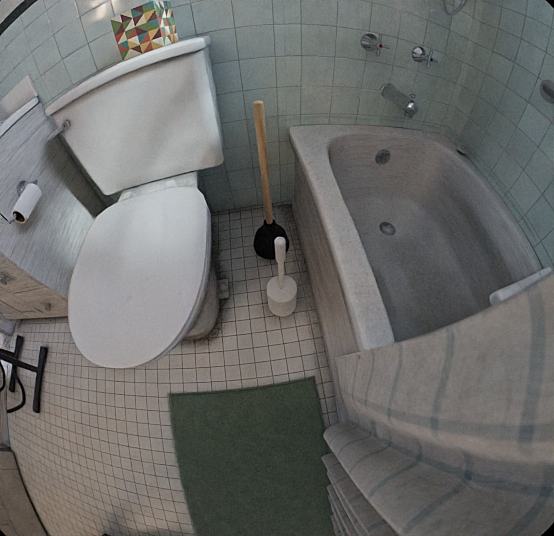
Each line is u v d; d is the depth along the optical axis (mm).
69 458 468
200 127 497
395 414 186
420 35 385
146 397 655
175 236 445
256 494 482
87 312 365
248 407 640
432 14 296
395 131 713
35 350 711
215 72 518
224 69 515
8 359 492
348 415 484
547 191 328
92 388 654
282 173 922
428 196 859
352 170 830
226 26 392
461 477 93
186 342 761
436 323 666
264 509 450
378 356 293
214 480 507
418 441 177
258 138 491
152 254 424
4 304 540
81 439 531
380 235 861
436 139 706
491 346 99
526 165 388
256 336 766
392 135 707
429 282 746
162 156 546
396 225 884
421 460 160
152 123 451
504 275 528
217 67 505
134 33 257
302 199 806
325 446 562
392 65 512
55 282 531
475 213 637
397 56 477
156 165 566
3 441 368
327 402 642
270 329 776
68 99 298
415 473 145
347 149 745
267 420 617
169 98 407
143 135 473
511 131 398
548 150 274
